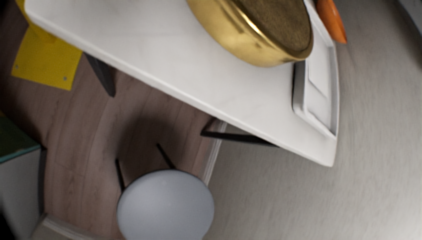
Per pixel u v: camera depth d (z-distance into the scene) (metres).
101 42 0.081
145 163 0.725
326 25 0.391
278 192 0.497
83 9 0.067
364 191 0.274
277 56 0.140
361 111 0.374
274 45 0.123
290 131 0.214
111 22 0.084
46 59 0.370
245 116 0.161
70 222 0.373
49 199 0.321
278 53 0.134
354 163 0.337
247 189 0.609
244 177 0.653
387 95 0.306
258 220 0.495
